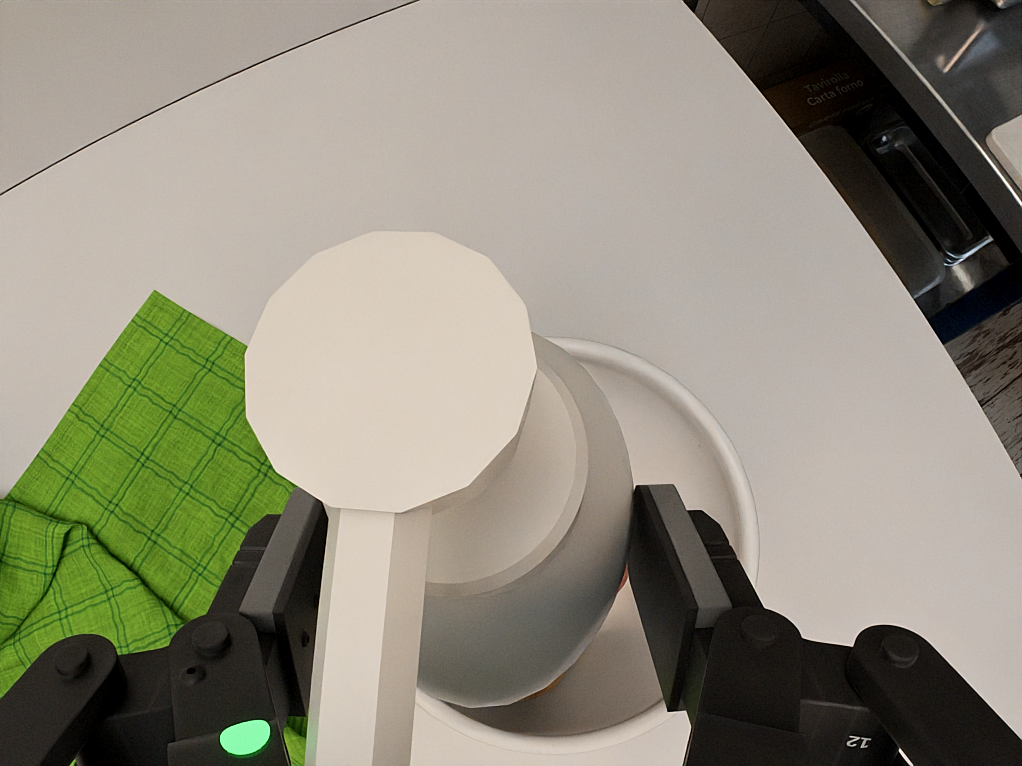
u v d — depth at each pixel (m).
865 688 0.078
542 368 0.088
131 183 0.582
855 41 0.665
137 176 0.584
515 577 0.081
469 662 0.110
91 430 0.513
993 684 0.469
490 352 0.052
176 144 0.594
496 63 0.627
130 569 0.482
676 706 0.100
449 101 0.612
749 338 0.550
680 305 0.557
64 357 0.531
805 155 0.607
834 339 0.552
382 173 0.587
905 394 0.540
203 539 0.491
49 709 0.070
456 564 0.081
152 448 0.510
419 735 0.457
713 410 0.532
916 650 0.078
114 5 0.480
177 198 0.577
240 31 0.577
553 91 0.618
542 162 0.594
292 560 0.102
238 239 0.566
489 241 0.570
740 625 0.087
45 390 0.523
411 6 0.648
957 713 0.069
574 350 0.375
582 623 0.113
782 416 0.532
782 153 0.606
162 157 0.590
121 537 0.489
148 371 0.528
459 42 0.634
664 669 0.103
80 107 0.550
